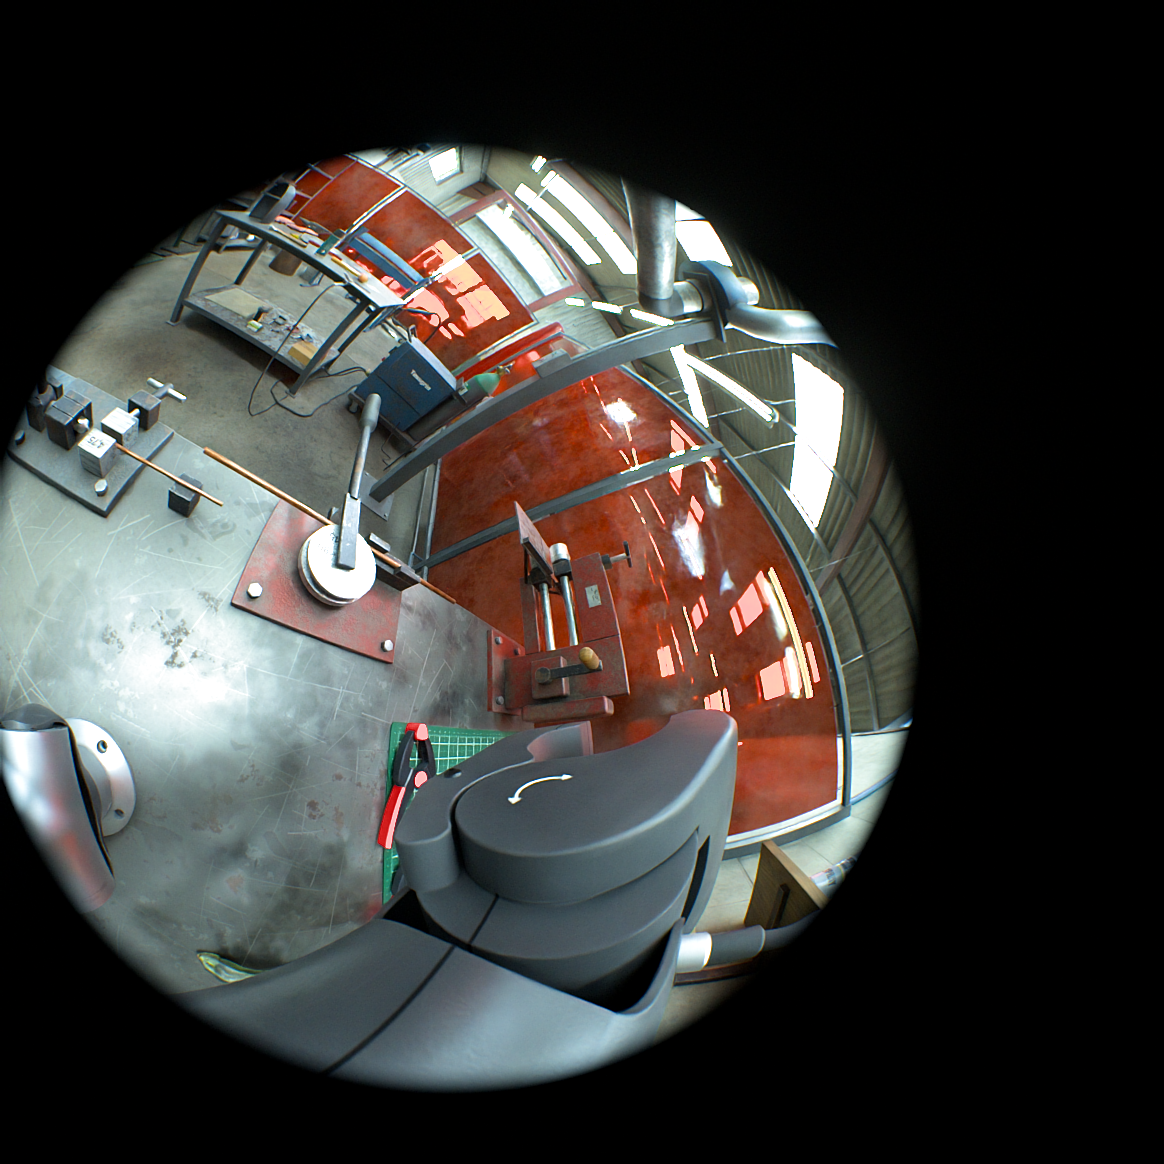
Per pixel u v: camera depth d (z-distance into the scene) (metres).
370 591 0.378
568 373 0.866
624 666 0.452
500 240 2.601
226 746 0.191
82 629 0.093
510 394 1.022
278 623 0.266
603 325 4.739
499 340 6.090
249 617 0.245
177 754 0.148
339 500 1.472
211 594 0.214
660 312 0.426
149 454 0.143
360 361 1.929
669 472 8.969
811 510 1.695
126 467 0.121
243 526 0.253
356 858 0.249
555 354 0.810
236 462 0.960
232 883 0.130
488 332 4.043
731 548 5.818
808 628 2.552
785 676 3.485
